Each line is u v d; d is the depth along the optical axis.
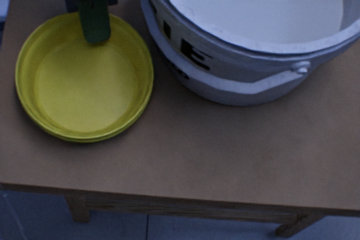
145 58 0.699
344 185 0.719
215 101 0.730
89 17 0.673
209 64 0.630
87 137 0.658
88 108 0.710
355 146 0.734
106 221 1.480
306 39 0.677
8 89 0.718
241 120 0.731
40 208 1.475
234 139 0.724
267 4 0.686
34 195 1.483
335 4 0.692
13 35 0.738
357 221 1.531
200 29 0.558
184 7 0.550
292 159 0.723
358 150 0.733
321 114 0.742
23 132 0.705
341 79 0.758
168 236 1.483
